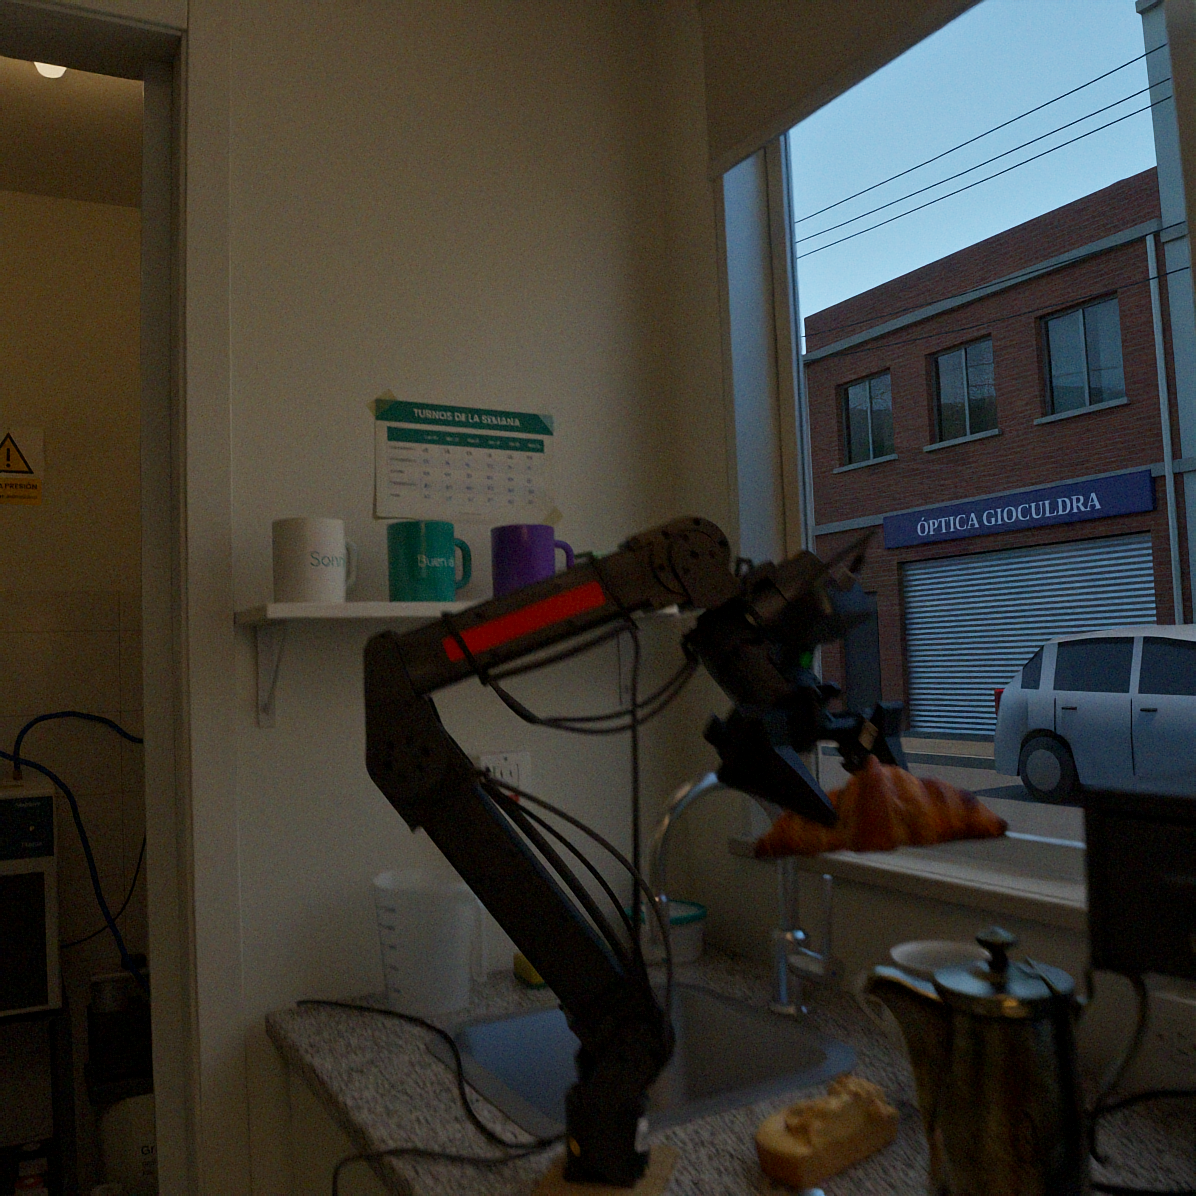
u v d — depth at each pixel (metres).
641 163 1.575
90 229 2.681
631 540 0.798
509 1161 0.817
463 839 0.773
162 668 1.268
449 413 1.400
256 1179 1.217
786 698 0.744
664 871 1.092
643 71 1.589
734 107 1.357
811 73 1.227
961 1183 0.663
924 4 1.074
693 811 1.525
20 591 2.553
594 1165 0.766
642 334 1.555
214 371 1.247
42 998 2.121
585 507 1.490
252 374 1.280
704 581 0.792
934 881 1.106
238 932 1.217
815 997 1.209
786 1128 0.801
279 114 1.315
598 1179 0.769
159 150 1.304
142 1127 2.290
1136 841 0.572
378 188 1.373
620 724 1.494
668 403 1.569
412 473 1.370
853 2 1.164
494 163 1.457
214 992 1.199
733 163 1.354
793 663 0.764
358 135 1.364
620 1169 0.766
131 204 2.715
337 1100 0.968
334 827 1.291
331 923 1.281
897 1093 0.933
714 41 1.393
